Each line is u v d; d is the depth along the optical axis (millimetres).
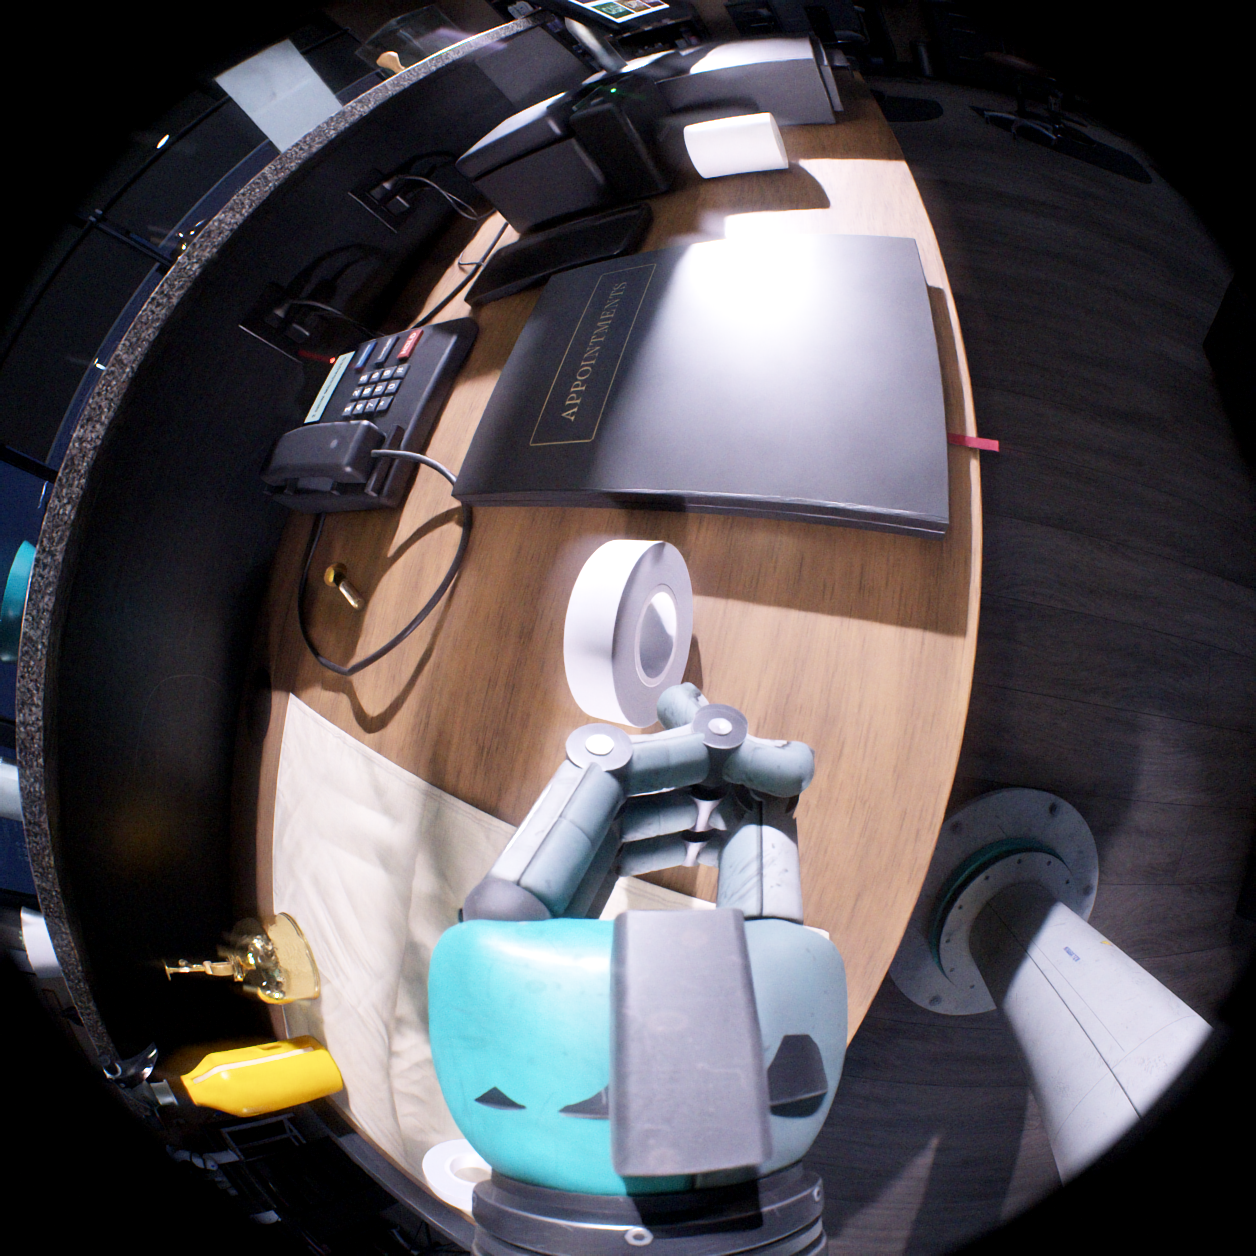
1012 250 818
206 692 397
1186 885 367
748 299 229
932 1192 338
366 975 267
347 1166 742
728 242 248
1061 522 719
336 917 292
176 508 333
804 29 790
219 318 303
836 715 187
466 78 382
